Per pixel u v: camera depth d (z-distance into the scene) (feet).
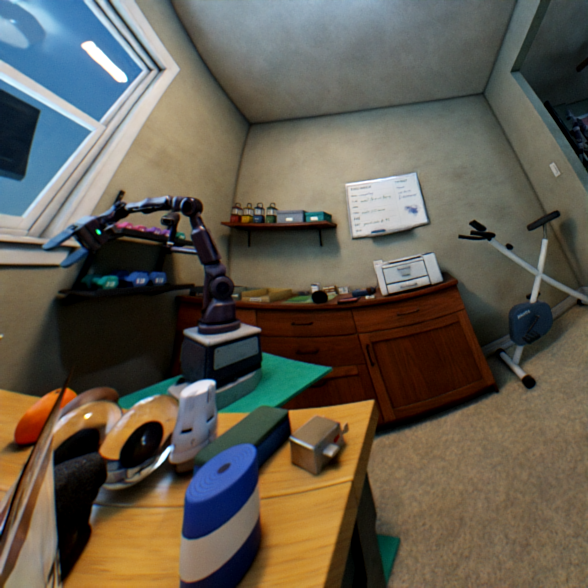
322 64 4.962
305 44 4.367
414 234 4.339
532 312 2.418
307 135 5.648
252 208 3.318
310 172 4.859
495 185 5.642
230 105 4.294
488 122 7.328
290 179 4.528
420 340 1.803
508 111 6.748
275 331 1.220
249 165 4.337
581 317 2.367
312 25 4.117
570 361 1.293
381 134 6.280
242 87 4.297
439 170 5.759
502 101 7.047
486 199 5.297
